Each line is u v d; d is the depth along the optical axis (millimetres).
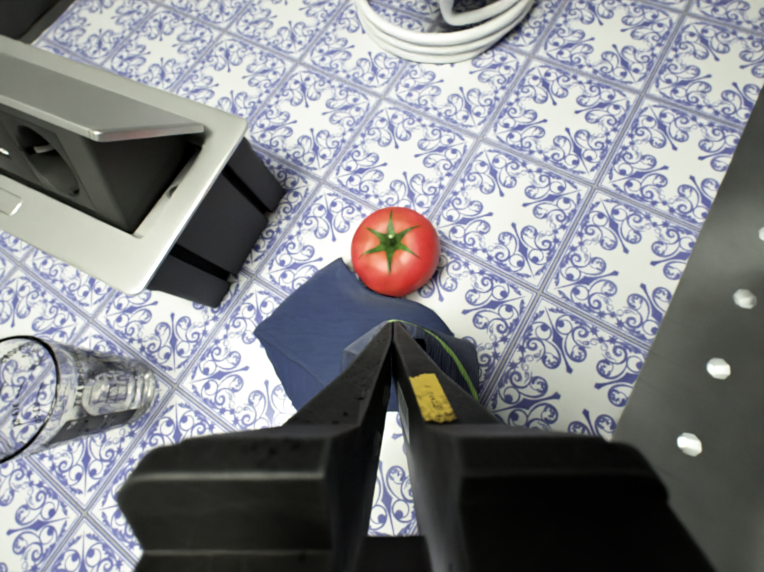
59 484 229
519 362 221
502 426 65
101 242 190
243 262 260
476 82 287
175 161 205
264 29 330
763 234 239
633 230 238
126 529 217
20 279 278
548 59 286
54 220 198
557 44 289
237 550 51
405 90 292
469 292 237
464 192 259
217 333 248
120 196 183
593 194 248
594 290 229
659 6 290
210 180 195
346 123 289
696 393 208
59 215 199
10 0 352
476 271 241
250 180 233
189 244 206
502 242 245
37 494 229
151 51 338
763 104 258
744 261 227
